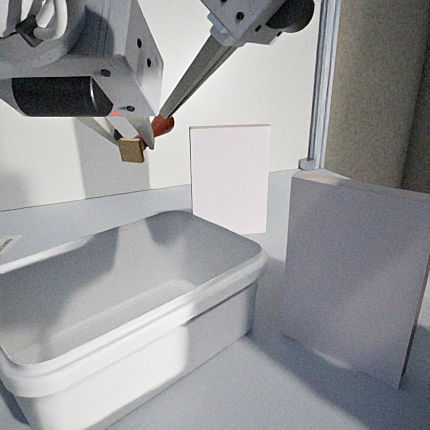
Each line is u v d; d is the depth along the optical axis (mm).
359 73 1143
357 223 346
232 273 380
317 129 1012
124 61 233
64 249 433
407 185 1361
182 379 387
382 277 346
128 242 488
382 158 1304
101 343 294
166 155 902
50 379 268
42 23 189
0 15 184
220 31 303
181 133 898
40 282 422
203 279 518
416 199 313
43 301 429
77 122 802
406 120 1287
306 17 327
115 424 341
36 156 794
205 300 353
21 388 267
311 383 380
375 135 1254
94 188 864
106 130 379
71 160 824
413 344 427
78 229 717
